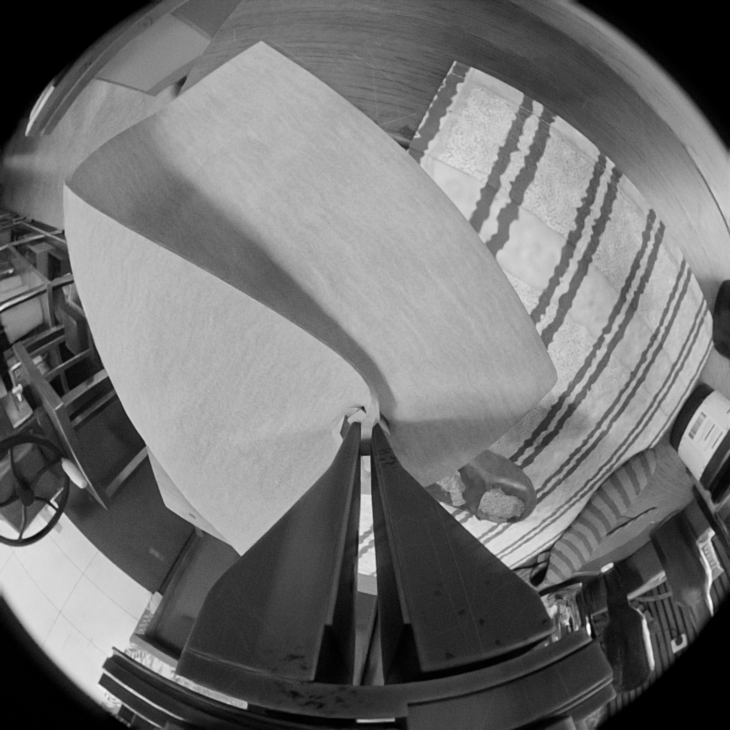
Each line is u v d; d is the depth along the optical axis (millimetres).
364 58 55
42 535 196
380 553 56
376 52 53
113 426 818
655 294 75
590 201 68
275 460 89
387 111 69
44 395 274
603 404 107
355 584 60
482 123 64
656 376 92
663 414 101
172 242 79
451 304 87
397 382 91
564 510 149
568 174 65
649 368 92
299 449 90
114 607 299
